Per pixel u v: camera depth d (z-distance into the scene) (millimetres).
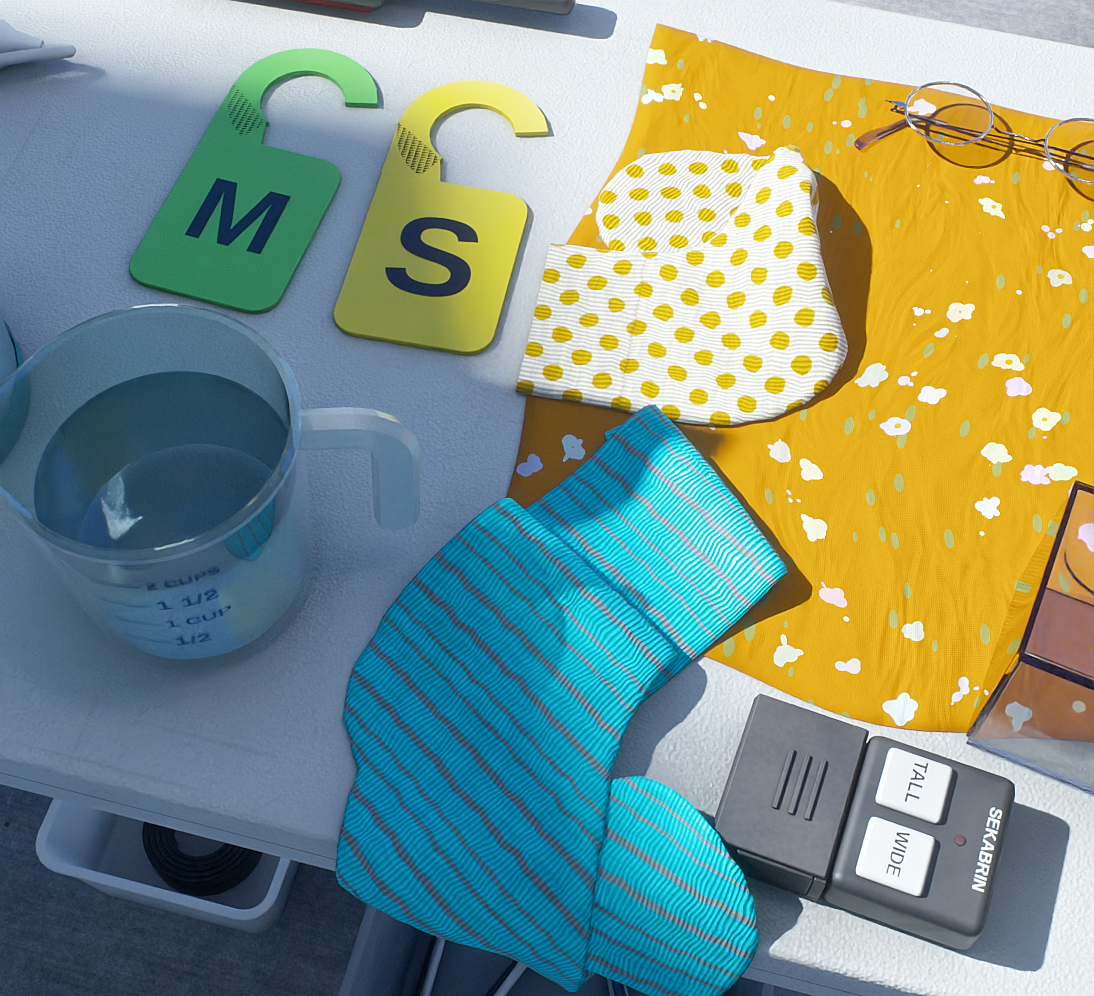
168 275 709
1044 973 553
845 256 722
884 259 721
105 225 728
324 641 618
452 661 604
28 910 1305
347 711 599
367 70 782
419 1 809
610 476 651
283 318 701
